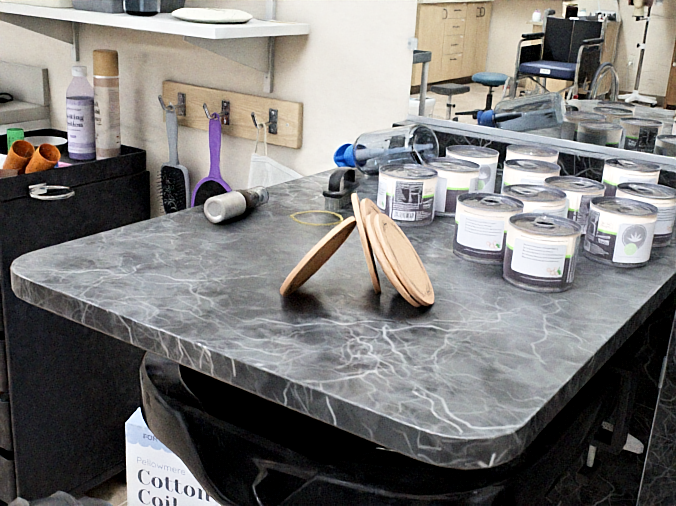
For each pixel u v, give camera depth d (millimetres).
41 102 2086
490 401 639
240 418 1105
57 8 1611
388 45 1523
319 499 774
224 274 864
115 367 1929
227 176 1820
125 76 1923
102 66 1760
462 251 948
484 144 1403
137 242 943
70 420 1852
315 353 701
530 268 861
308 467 780
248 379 682
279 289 833
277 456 800
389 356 703
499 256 936
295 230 1018
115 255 899
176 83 1816
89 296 789
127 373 1966
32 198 1637
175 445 874
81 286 811
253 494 826
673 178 1246
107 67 1762
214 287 828
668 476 1042
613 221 943
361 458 1125
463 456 592
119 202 1824
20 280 830
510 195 987
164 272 859
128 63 1908
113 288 811
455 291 855
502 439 596
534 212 976
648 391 1090
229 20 1457
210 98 1770
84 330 1826
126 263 878
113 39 1917
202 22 1458
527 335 760
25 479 1785
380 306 806
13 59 2136
